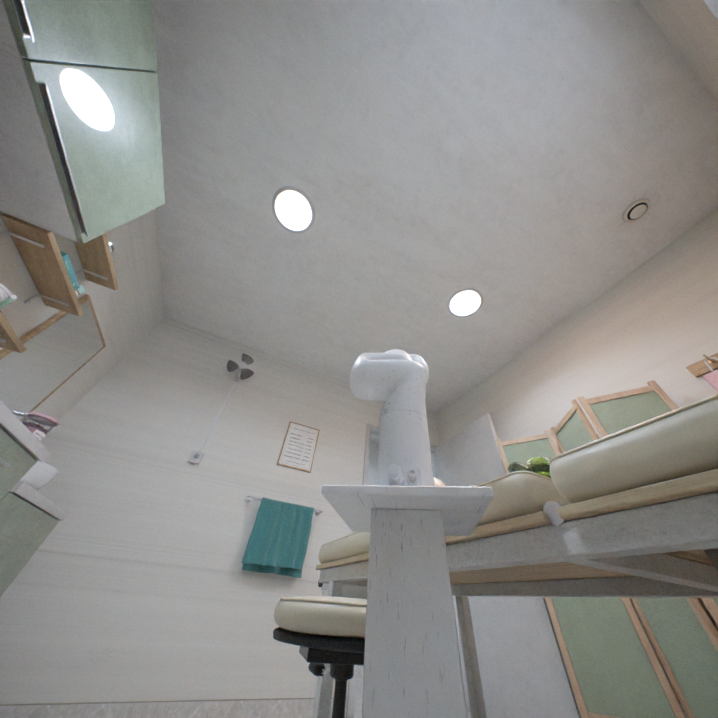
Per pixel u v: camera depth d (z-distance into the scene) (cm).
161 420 216.7
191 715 139.8
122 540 166.8
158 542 173.5
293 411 277.1
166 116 160.2
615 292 216.4
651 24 125.2
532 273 217.4
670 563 46.9
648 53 131.5
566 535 37.1
